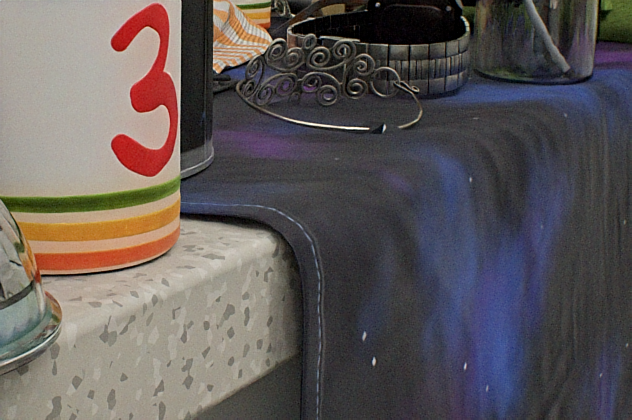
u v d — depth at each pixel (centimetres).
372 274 29.2
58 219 23.0
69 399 21.0
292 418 31.2
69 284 23.0
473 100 43.9
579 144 42.7
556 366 43.5
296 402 31.3
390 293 30.2
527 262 39.2
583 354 46.7
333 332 27.8
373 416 30.3
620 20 63.2
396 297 30.5
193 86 31.1
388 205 30.1
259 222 27.5
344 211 28.6
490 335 37.3
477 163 35.3
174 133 24.4
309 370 27.0
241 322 25.6
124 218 23.5
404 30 48.5
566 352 44.4
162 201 24.2
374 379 30.0
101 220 23.3
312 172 31.2
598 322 48.2
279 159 33.7
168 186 24.4
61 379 20.8
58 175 22.9
